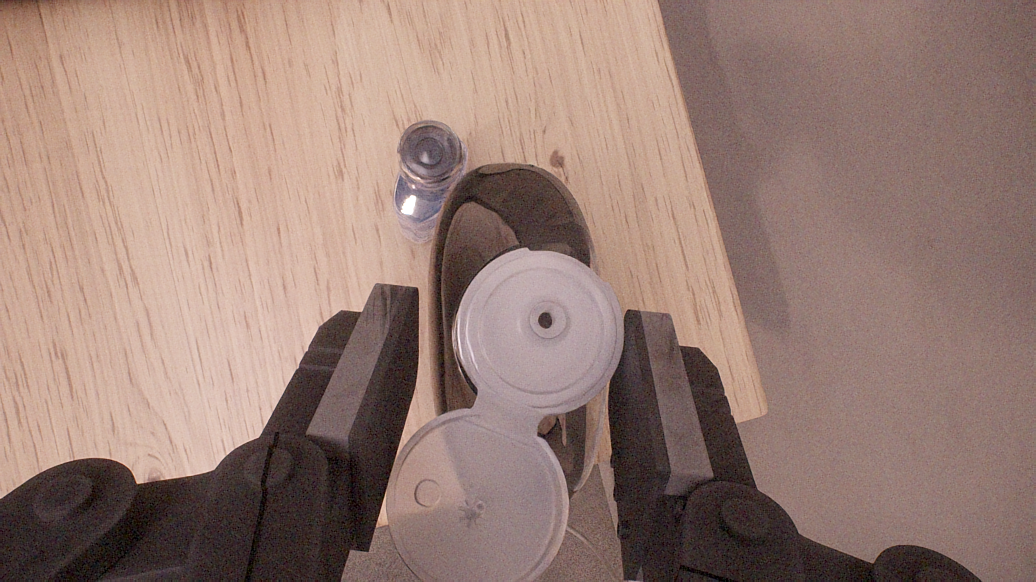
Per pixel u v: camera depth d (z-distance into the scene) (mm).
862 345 284
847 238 276
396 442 101
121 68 254
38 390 241
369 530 86
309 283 256
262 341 252
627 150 276
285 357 253
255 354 251
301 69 262
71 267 246
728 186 364
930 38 212
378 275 259
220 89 258
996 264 209
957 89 207
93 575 61
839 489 329
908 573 65
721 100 349
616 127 276
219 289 252
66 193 248
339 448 76
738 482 79
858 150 257
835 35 254
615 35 280
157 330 248
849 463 315
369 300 99
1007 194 199
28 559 58
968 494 245
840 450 320
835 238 284
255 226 255
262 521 63
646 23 282
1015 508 225
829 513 344
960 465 245
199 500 71
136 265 249
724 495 71
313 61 263
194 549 60
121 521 63
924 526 273
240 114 258
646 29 282
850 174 265
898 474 281
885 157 244
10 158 247
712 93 356
